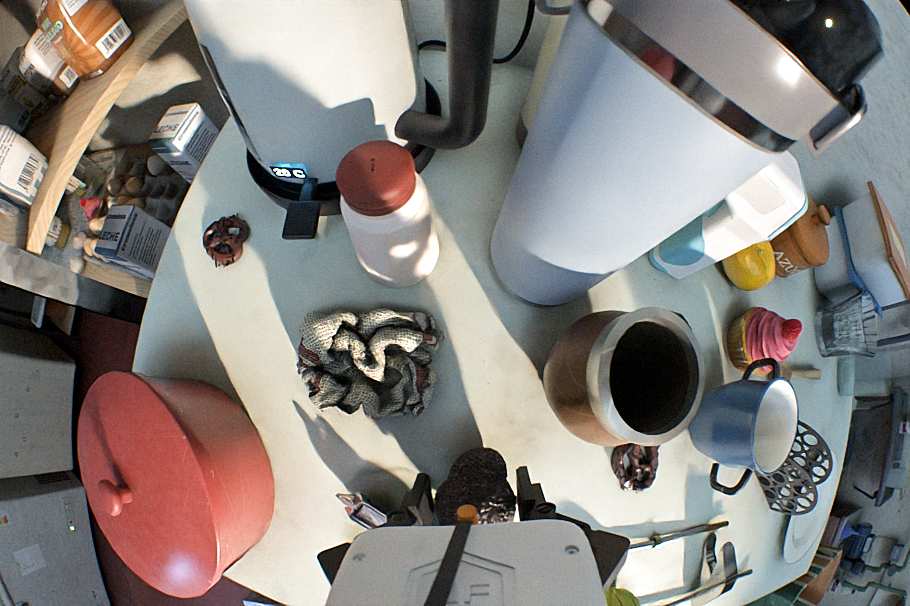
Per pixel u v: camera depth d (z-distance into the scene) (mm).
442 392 235
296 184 225
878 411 640
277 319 240
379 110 183
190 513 131
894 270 120
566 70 75
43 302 608
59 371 725
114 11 83
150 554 120
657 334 175
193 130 311
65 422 743
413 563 104
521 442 231
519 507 176
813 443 233
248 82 127
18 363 466
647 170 77
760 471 148
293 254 249
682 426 138
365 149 145
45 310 706
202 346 234
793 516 203
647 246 122
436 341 224
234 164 262
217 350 234
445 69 287
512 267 199
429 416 232
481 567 100
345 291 245
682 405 147
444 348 241
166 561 121
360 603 84
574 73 72
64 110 128
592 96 71
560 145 97
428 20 261
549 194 120
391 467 225
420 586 93
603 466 229
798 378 247
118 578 730
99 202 432
